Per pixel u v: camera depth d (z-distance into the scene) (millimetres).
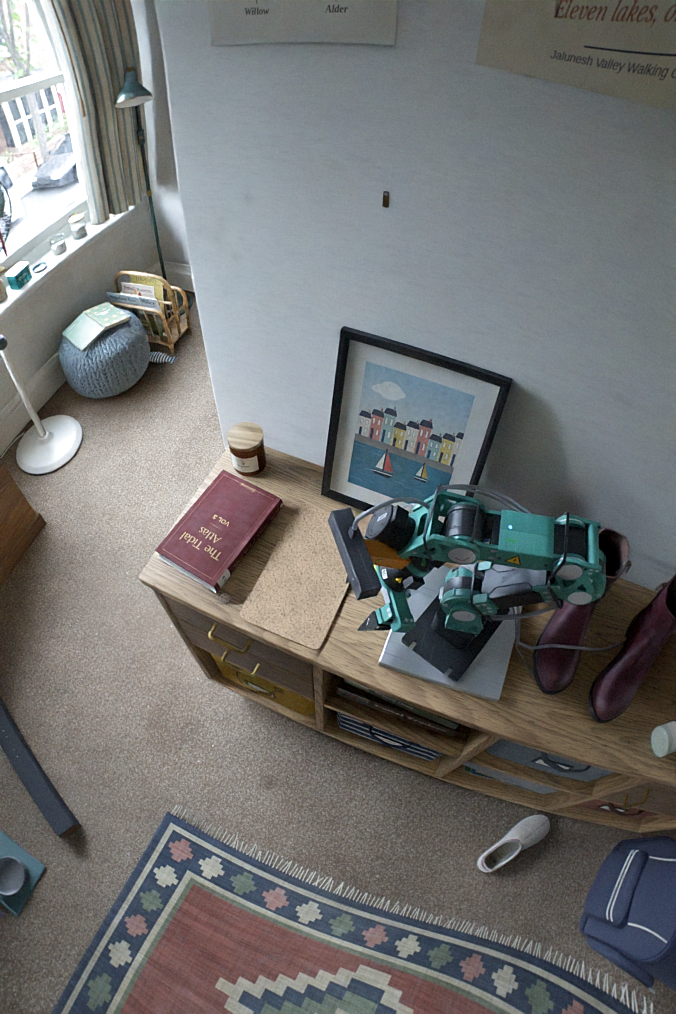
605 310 680
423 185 662
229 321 1038
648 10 381
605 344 723
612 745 853
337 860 1388
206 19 537
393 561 771
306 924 1252
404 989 1115
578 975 1116
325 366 1027
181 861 1364
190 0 523
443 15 446
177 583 1063
